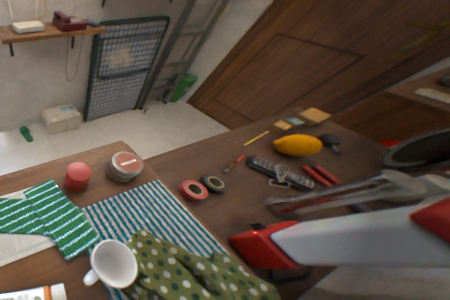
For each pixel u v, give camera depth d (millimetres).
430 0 875
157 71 1663
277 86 1428
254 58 1493
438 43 887
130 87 1725
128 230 307
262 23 1385
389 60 1009
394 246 199
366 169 506
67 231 297
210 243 295
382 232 204
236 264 267
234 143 566
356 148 560
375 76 1059
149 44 1448
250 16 1430
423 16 900
